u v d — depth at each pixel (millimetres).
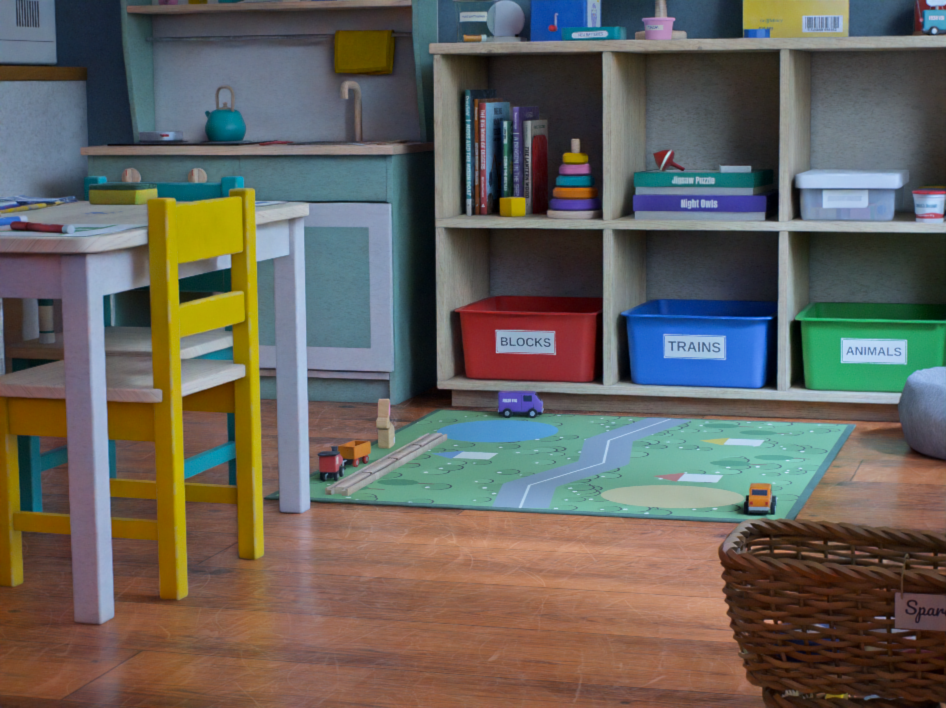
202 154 4442
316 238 4391
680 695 2291
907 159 4358
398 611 2673
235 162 4442
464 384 4336
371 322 4382
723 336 4176
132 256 2698
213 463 3271
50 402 2766
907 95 4340
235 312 2892
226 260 2997
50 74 4727
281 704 2273
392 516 3266
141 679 2374
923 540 1928
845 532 1951
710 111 4465
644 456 3742
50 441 3997
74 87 4855
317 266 4399
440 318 4334
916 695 1814
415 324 4521
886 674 1816
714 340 4183
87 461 2590
